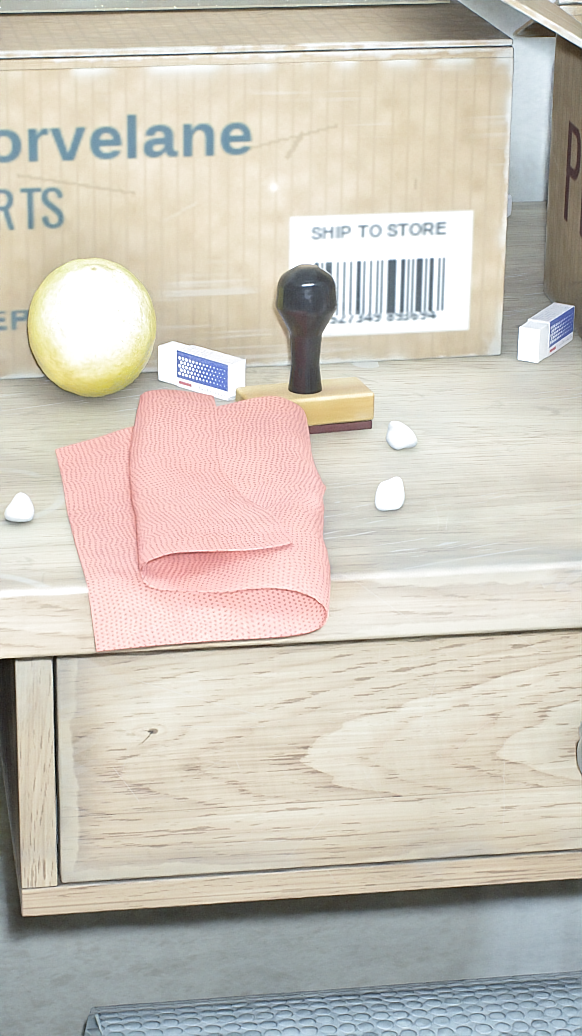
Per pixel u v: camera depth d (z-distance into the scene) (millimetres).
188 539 1041
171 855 1149
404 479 1151
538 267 1471
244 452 1139
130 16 1300
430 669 1136
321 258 1282
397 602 1058
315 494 1093
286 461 1129
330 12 1317
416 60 1255
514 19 1572
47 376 1239
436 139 1271
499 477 1155
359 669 1131
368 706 1138
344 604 1054
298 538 1050
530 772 1163
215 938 1768
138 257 1263
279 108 1250
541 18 1150
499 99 1270
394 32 1271
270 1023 1459
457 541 1084
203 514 1071
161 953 1765
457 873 1178
